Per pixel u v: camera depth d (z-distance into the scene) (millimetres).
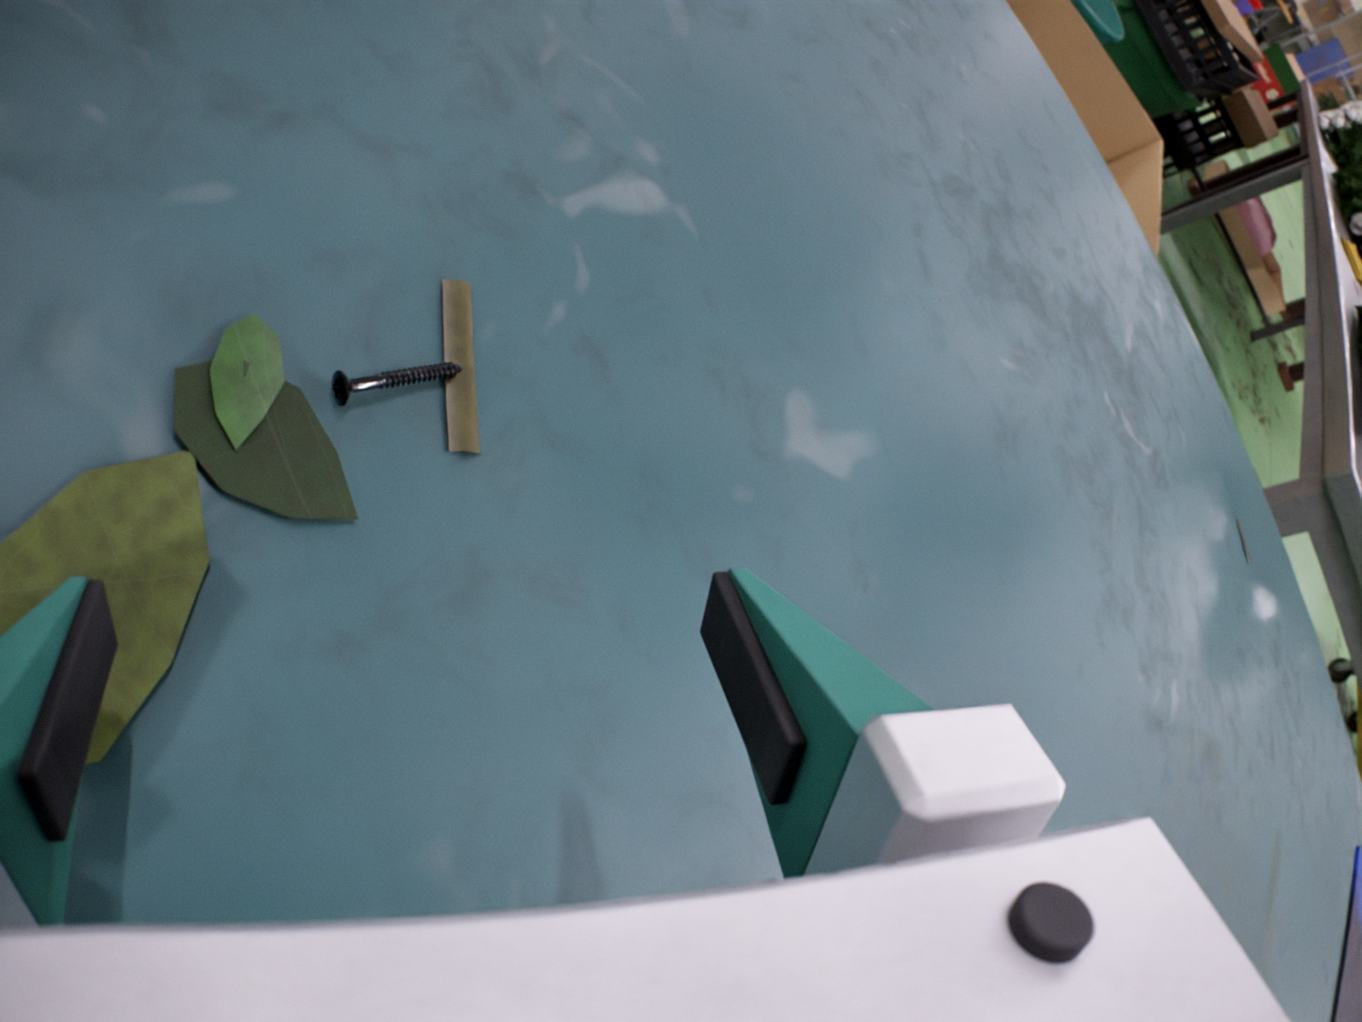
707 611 113
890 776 75
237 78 128
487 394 157
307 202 136
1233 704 394
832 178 251
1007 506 278
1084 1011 55
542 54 182
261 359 126
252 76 130
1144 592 341
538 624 156
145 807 103
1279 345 4495
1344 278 1165
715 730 179
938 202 294
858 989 53
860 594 219
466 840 137
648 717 168
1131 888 65
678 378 192
